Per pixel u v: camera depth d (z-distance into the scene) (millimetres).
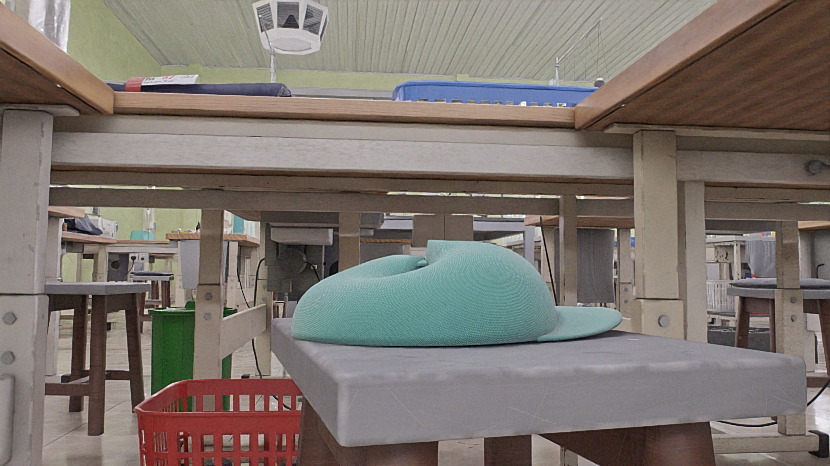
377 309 395
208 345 1635
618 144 1043
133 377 2253
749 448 1752
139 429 1098
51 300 2032
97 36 10219
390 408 286
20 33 657
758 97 790
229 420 1090
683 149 1053
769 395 346
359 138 1002
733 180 1034
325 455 558
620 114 884
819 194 1718
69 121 961
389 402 286
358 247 1693
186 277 4454
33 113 856
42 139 856
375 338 389
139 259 5555
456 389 295
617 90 830
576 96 1312
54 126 958
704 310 1035
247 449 1623
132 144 938
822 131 960
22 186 848
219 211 1664
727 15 585
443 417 293
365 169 970
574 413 312
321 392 324
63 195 1560
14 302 833
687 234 1041
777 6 522
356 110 969
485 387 299
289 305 3334
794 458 1768
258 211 2367
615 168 1007
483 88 1293
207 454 1087
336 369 300
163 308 2265
